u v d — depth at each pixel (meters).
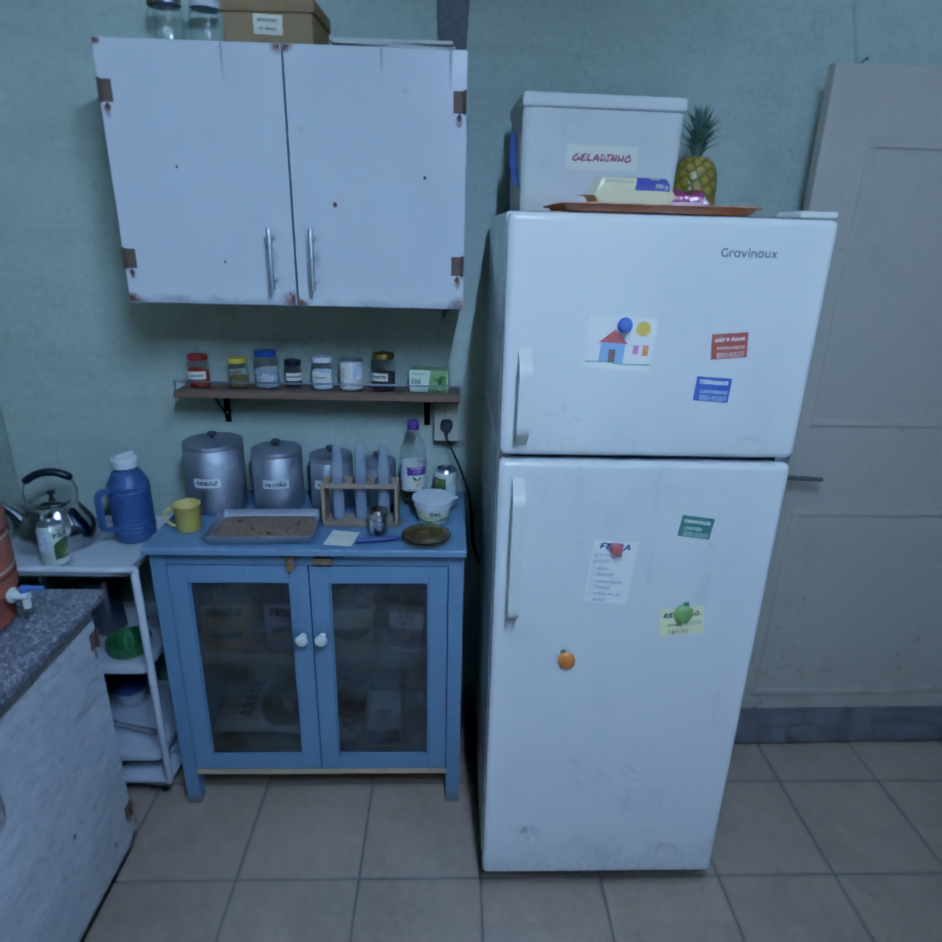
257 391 1.841
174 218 1.505
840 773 2.176
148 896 1.719
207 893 1.730
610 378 1.261
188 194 1.488
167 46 1.389
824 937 1.663
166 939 1.617
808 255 1.194
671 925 1.682
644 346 1.242
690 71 1.708
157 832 1.899
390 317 1.900
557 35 1.670
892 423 1.893
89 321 1.877
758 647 2.145
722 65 1.706
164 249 1.527
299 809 1.987
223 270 1.547
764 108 1.744
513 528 1.312
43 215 1.778
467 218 1.814
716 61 1.702
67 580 2.157
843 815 2.018
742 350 1.249
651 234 1.174
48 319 1.872
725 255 1.190
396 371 1.955
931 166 1.663
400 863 1.827
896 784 2.139
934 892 1.786
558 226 1.164
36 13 1.620
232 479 1.865
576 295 1.206
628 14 1.660
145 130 1.442
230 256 1.536
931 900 1.764
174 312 1.875
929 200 1.691
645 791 1.621
